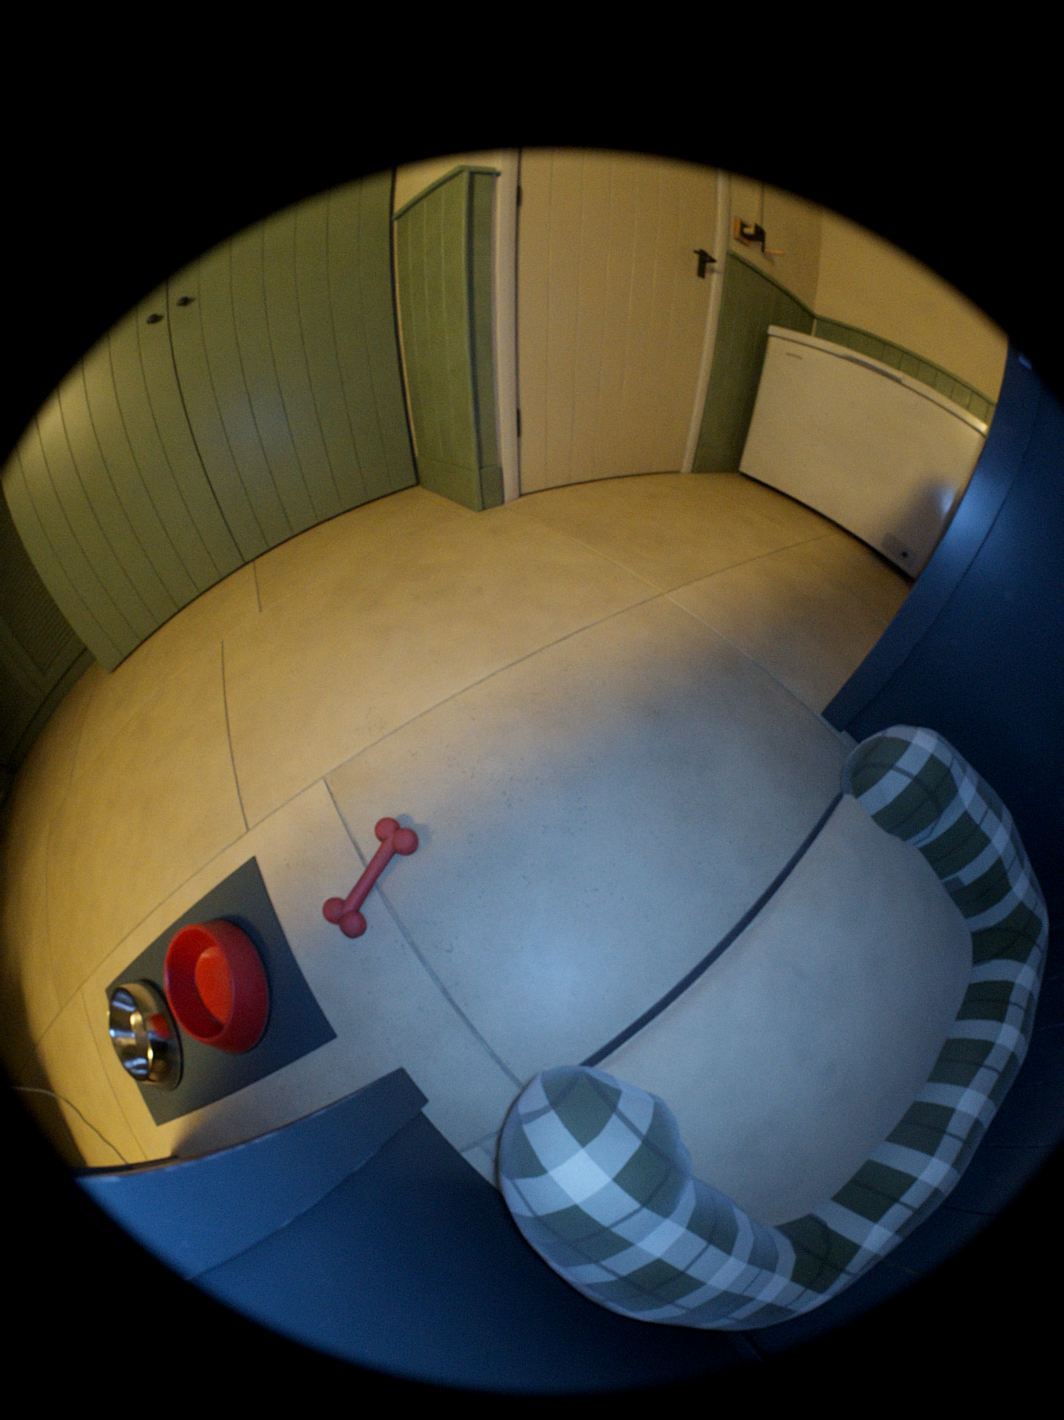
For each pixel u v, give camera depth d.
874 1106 0.183
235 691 0.562
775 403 0.847
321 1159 0.111
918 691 0.379
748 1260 0.074
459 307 0.354
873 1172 0.123
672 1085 0.238
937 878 0.312
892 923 0.286
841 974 0.267
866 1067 0.208
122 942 0.306
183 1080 0.220
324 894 0.396
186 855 0.400
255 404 0.452
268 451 0.609
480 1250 0.120
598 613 0.647
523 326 0.466
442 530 0.832
